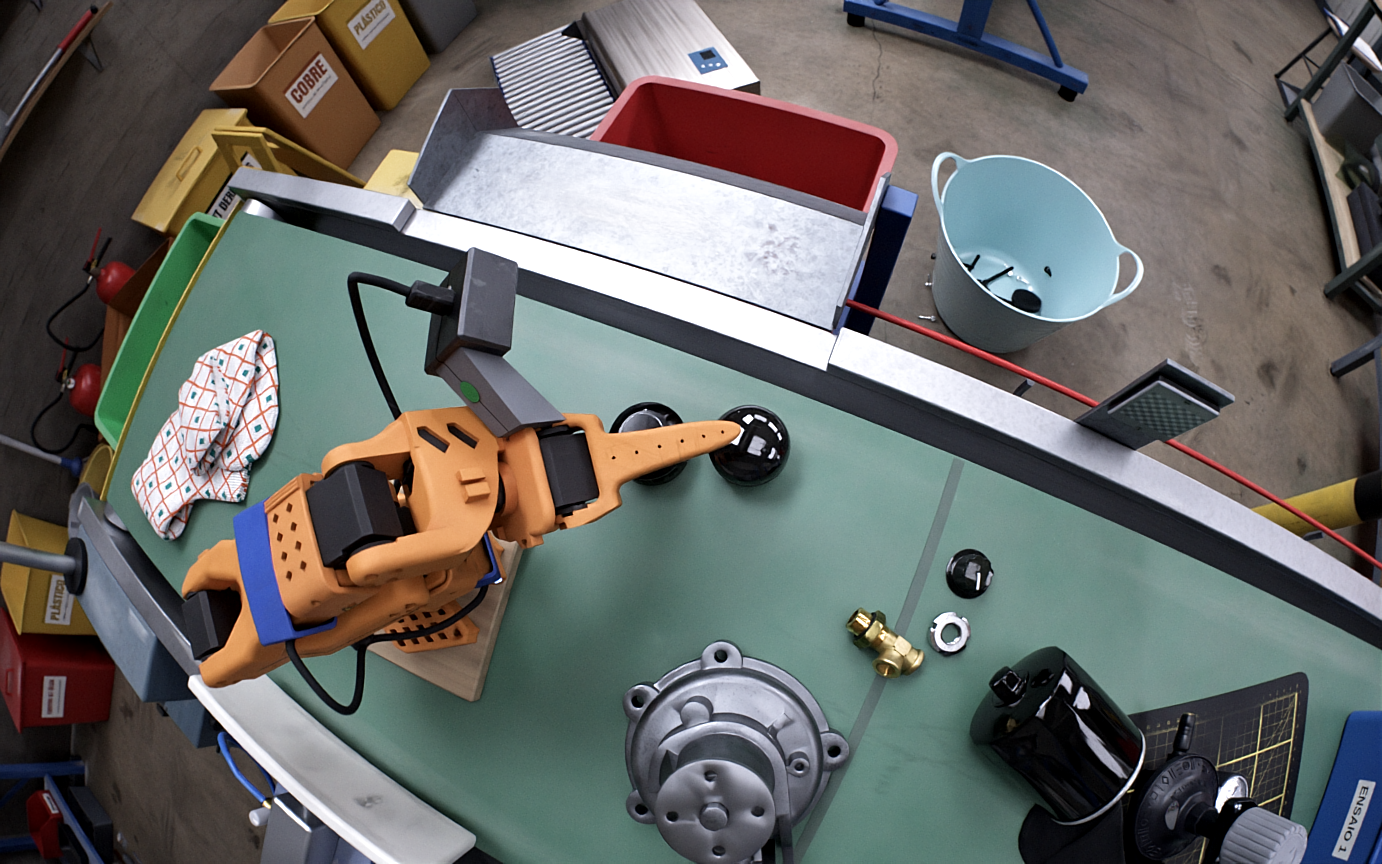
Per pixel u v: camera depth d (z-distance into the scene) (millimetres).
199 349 454
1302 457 1042
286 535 186
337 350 428
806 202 440
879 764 315
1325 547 969
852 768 316
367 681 354
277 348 438
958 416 357
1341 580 282
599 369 398
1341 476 1006
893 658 310
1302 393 1085
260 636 185
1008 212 1139
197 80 1142
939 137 1372
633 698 329
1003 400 354
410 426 216
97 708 1089
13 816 696
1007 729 256
